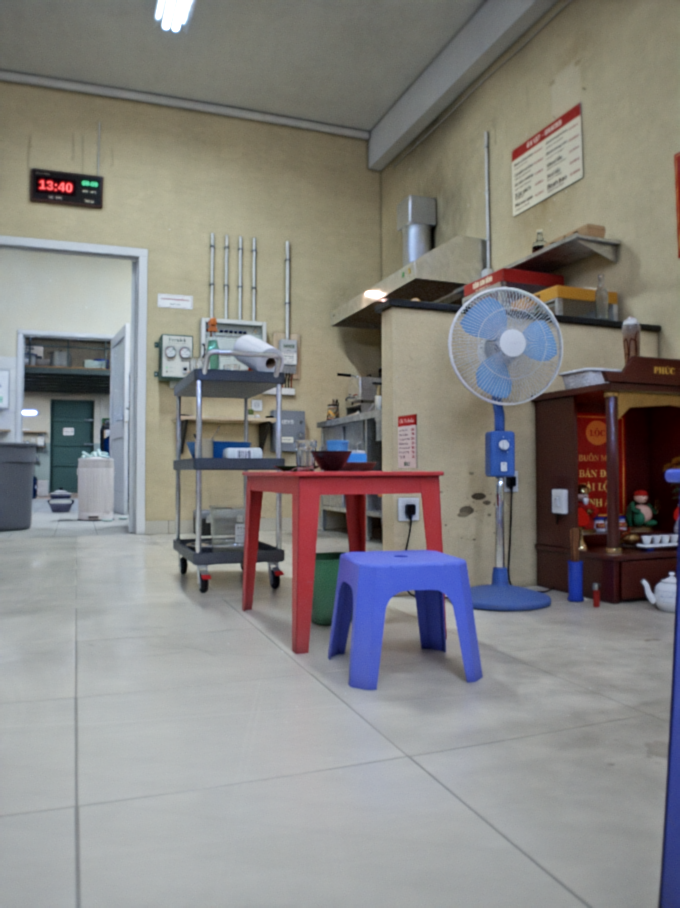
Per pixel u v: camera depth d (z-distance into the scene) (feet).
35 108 16.355
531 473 9.232
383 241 19.342
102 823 2.943
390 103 17.776
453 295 15.652
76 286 27.389
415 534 8.600
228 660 5.601
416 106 16.627
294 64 16.007
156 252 17.269
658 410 9.738
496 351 7.710
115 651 5.859
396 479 6.216
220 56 15.654
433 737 3.950
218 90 17.104
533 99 12.930
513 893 2.443
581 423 9.468
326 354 18.767
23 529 18.082
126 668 5.352
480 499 8.943
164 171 17.400
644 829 2.867
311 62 15.929
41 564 11.381
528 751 3.728
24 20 14.172
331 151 19.021
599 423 9.578
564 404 8.710
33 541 15.174
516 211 13.403
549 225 12.495
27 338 48.927
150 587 9.154
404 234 16.497
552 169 12.368
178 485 10.501
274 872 2.588
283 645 6.090
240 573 10.456
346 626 5.778
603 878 2.518
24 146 16.245
